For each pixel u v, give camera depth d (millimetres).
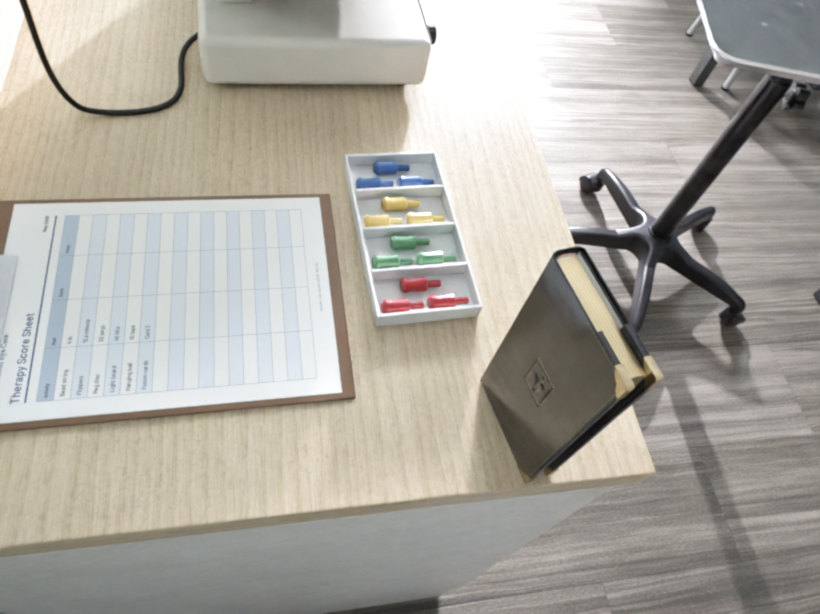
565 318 391
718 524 1297
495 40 825
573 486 520
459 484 493
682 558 1247
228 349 521
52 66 673
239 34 648
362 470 487
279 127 676
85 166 606
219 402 495
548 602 1163
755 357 1548
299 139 671
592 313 377
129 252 558
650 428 1395
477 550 740
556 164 1818
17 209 564
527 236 646
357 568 721
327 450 491
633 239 1527
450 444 510
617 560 1225
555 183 1774
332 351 535
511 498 525
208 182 619
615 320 378
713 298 1632
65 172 599
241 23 658
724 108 2097
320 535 537
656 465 1348
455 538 648
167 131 648
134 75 685
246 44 650
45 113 635
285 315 547
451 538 645
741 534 1293
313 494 471
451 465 500
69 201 578
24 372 484
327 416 507
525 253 633
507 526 633
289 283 566
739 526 1302
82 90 661
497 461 508
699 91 2128
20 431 463
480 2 868
